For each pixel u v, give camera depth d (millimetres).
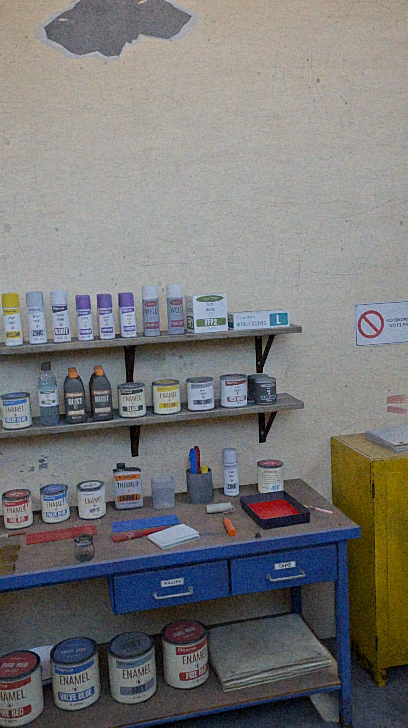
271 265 2949
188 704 2507
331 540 2468
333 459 3079
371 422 3156
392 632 2811
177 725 2697
